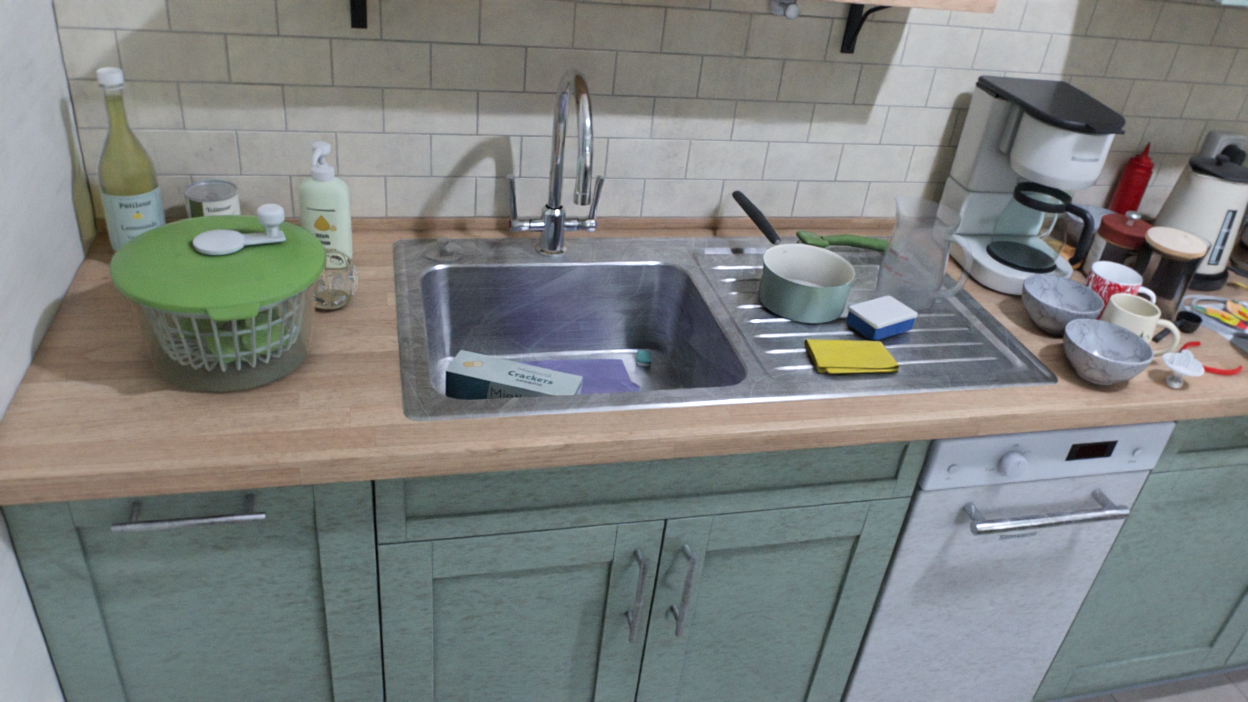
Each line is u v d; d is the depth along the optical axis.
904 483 1.430
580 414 1.225
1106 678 1.918
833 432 1.277
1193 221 1.754
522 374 1.366
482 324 1.587
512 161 1.602
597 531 1.322
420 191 1.589
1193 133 1.938
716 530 1.382
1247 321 1.681
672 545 1.376
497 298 1.572
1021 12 1.689
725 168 1.711
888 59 1.674
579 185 1.329
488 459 1.153
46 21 1.281
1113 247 1.712
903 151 1.786
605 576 1.387
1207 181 1.721
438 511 1.241
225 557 1.194
